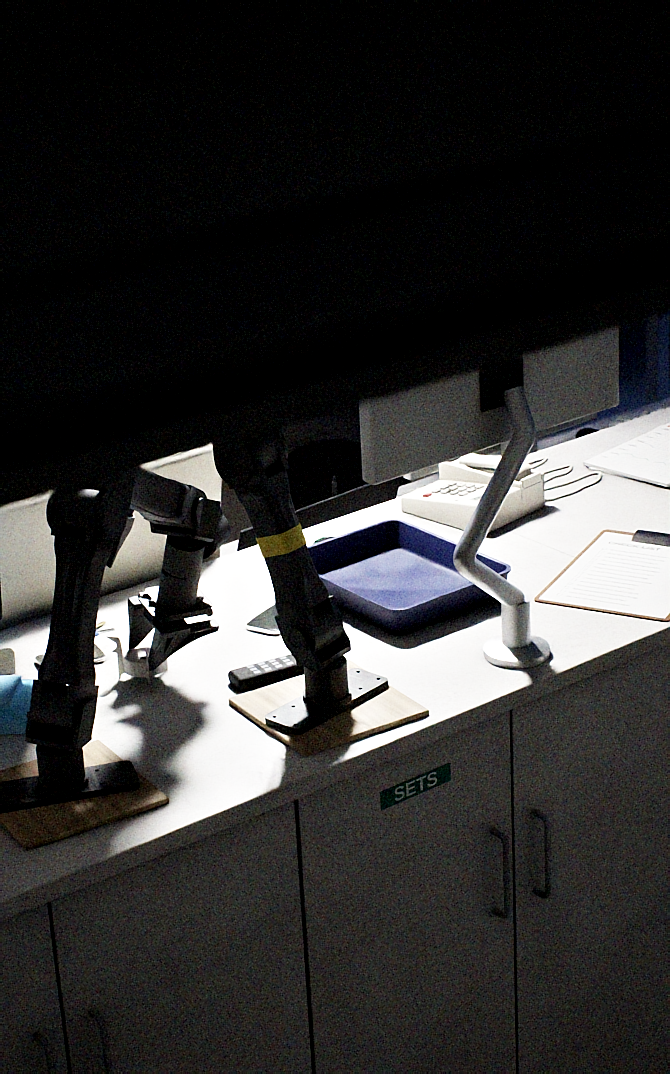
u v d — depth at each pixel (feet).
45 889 8.935
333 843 9.976
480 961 10.844
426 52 2.580
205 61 2.393
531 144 2.724
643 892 11.499
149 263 1.754
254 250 1.804
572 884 11.116
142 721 10.246
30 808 9.458
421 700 10.296
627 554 11.754
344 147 2.545
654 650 10.992
